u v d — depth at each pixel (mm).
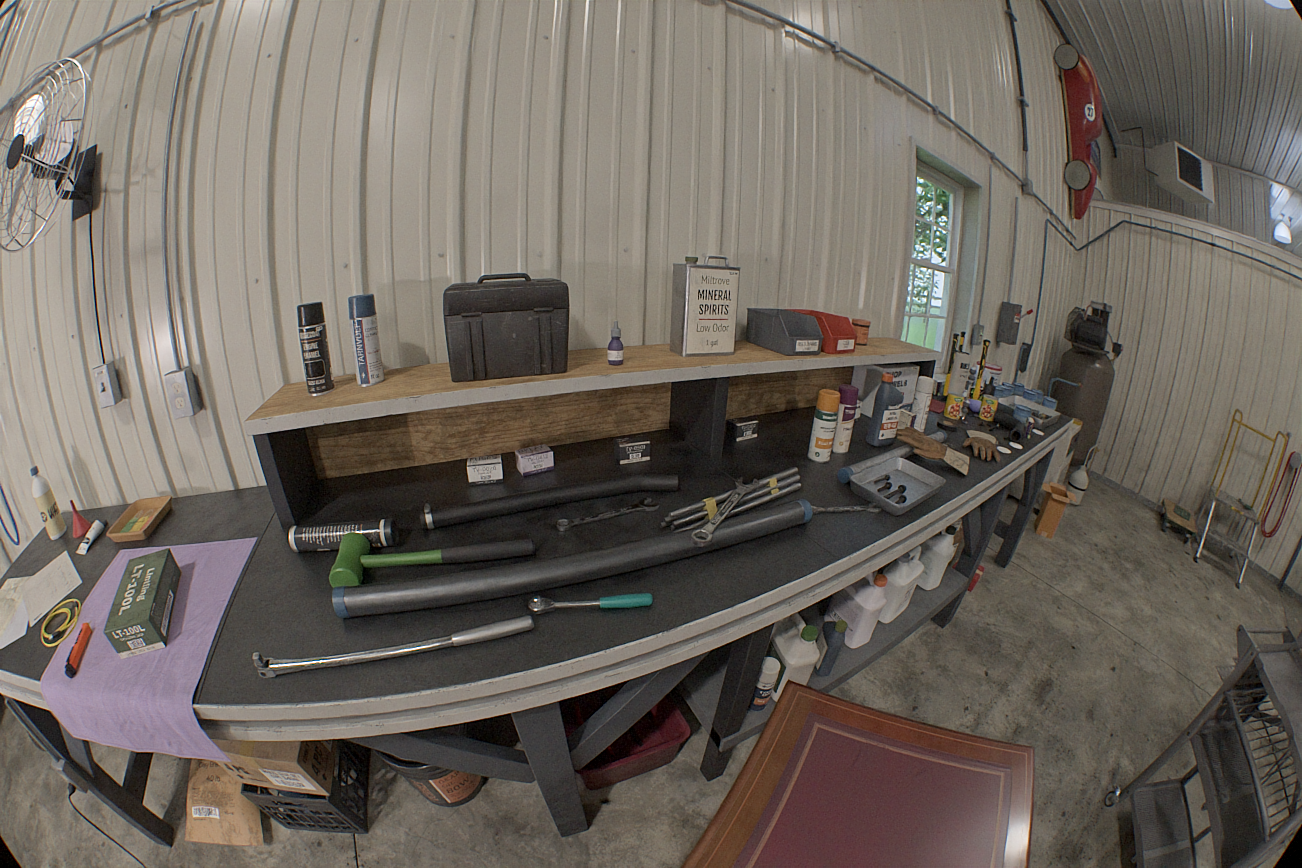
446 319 815
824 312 1424
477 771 691
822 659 1187
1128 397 2623
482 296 827
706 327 1126
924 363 1594
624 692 808
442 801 931
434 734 638
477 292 820
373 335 828
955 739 555
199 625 440
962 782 466
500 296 840
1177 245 1771
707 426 1184
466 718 528
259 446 677
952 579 1586
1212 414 1678
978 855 322
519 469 1085
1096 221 2595
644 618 647
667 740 1273
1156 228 1922
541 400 1185
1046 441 1395
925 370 1594
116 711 212
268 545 687
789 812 493
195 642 406
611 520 905
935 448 1162
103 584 391
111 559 463
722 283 1098
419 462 1087
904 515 918
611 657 587
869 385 1548
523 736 666
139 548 536
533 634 601
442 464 1102
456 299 809
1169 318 2050
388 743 573
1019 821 344
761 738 642
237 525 723
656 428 1378
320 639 511
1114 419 2809
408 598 590
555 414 1217
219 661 398
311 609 563
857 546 817
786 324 1385
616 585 718
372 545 730
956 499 978
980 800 418
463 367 864
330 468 975
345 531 709
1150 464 2400
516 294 851
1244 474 1290
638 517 919
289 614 539
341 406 723
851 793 507
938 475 1107
